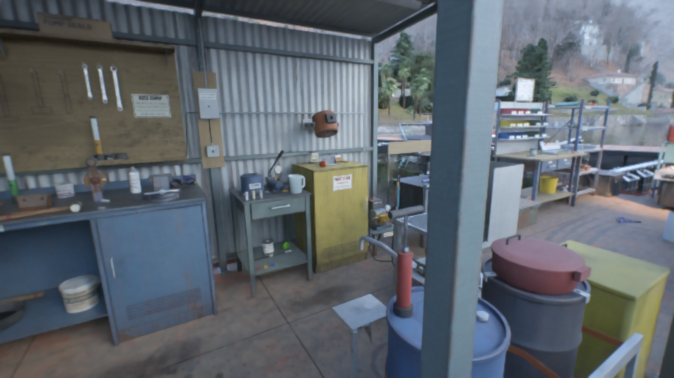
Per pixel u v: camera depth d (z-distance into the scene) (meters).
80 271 2.289
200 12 2.349
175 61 2.365
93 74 2.130
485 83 0.395
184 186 2.384
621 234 3.681
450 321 0.451
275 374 1.701
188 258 2.070
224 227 2.872
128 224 1.858
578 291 1.105
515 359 1.172
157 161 2.329
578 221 4.166
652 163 9.413
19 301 1.934
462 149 0.398
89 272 2.318
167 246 1.990
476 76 0.383
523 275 1.131
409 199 3.446
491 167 2.285
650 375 1.662
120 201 1.945
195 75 2.466
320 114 2.829
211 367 1.755
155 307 2.016
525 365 1.155
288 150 3.069
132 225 1.870
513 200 2.091
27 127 2.007
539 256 1.163
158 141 2.398
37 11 2.001
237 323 2.137
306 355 1.837
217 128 2.618
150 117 2.344
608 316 1.366
